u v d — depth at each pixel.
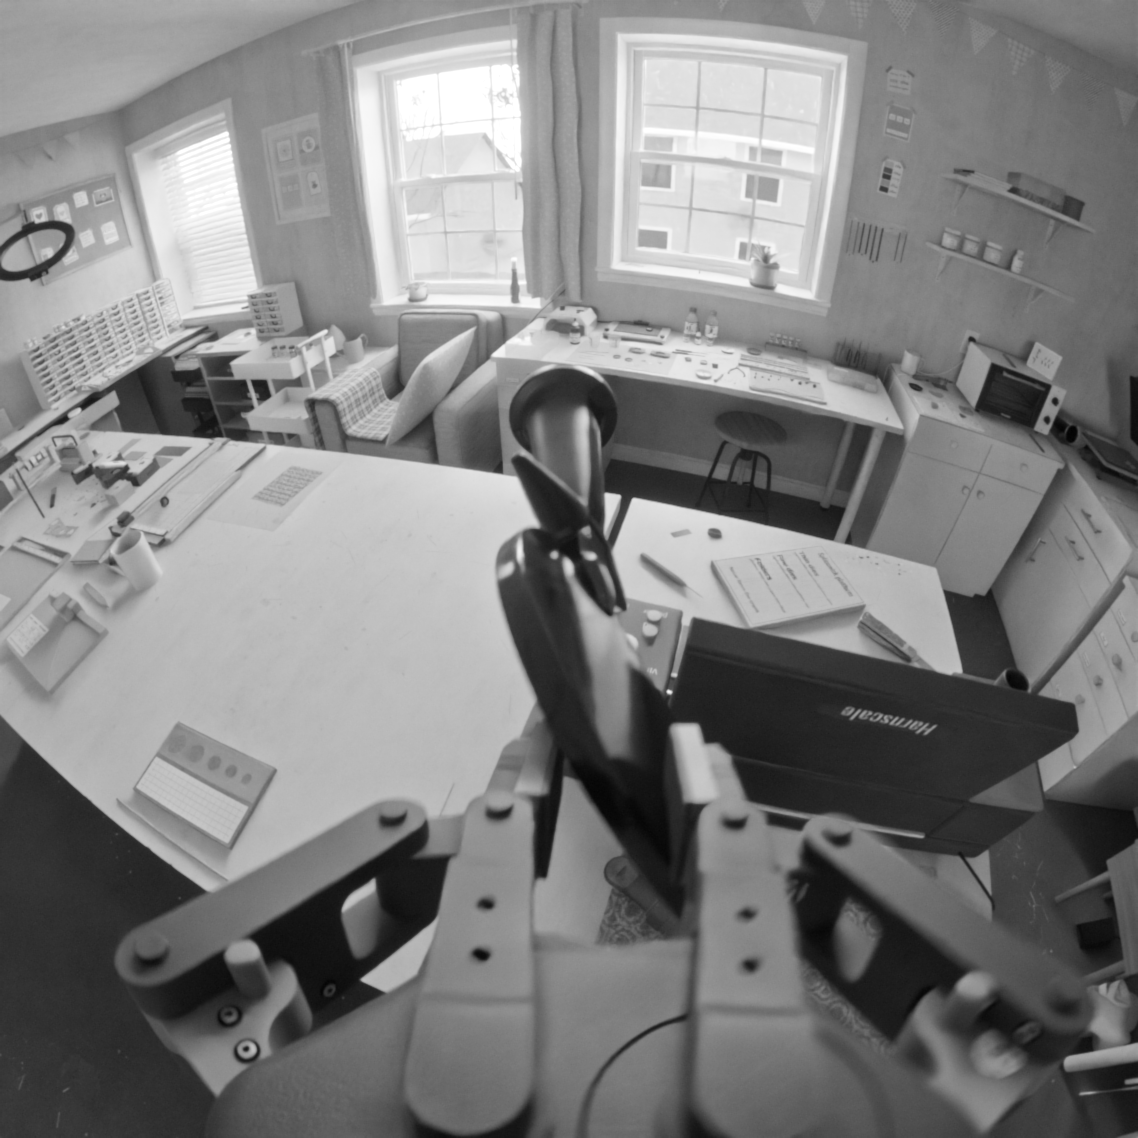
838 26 1.132
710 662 0.372
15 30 0.579
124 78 1.451
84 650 0.756
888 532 2.006
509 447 2.340
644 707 0.166
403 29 1.534
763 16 1.203
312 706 0.708
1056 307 1.494
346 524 1.000
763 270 1.941
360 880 0.076
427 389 1.966
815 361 2.099
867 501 2.185
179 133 2.063
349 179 2.049
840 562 0.909
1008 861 1.248
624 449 2.805
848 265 1.803
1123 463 1.322
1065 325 1.519
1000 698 0.319
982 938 0.051
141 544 0.842
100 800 0.574
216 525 1.018
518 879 0.068
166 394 2.974
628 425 2.713
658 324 2.292
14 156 1.469
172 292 2.829
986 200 1.364
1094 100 0.848
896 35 1.069
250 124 1.963
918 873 0.068
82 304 2.348
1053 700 0.311
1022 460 1.559
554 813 0.117
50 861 1.241
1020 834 1.303
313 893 0.068
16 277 1.432
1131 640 1.072
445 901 0.063
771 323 2.107
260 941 0.059
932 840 0.502
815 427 2.364
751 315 2.115
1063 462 1.467
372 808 0.091
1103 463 1.344
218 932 0.057
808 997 0.051
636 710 0.153
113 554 0.812
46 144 1.606
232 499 1.084
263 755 0.649
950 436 1.637
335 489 1.089
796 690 0.367
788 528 2.446
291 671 0.751
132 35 1.038
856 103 1.320
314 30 1.559
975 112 1.146
